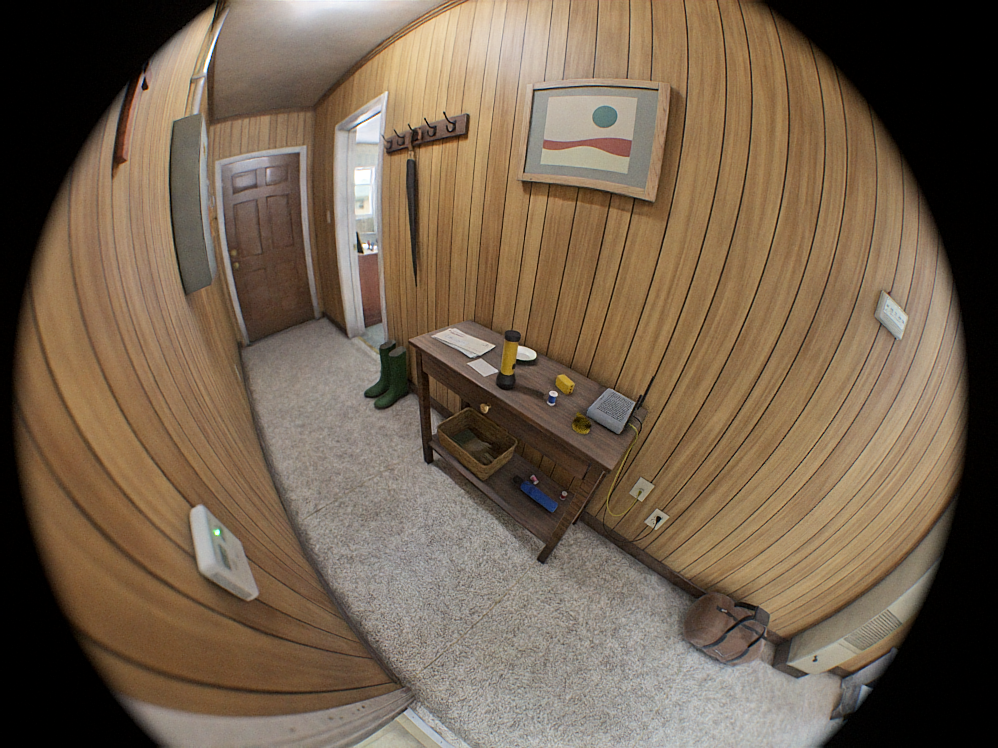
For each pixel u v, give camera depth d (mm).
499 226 1008
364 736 257
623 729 522
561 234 858
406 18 533
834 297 332
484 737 542
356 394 1994
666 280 693
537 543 1251
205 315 882
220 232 1639
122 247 139
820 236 300
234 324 2227
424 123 970
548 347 1104
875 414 283
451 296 1374
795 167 259
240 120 1084
